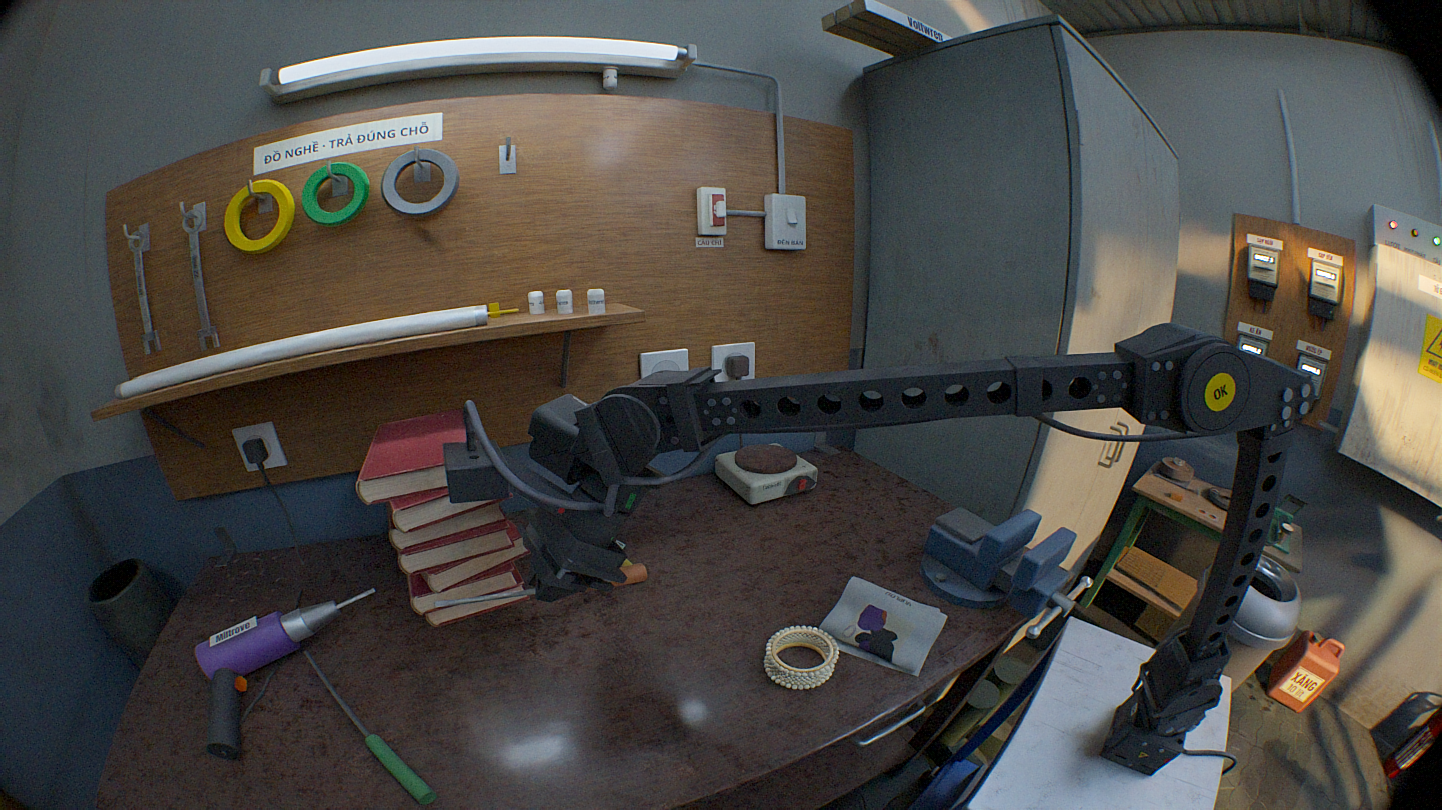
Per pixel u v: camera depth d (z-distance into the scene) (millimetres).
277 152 399
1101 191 461
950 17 712
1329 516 503
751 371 841
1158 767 210
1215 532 811
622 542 684
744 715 381
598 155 602
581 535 379
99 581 328
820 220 789
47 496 275
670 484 862
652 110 600
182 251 379
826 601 541
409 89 458
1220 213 782
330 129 423
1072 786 257
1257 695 527
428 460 446
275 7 273
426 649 447
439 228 557
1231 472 938
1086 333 550
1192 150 775
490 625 500
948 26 722
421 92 469
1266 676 566
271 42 309
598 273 677
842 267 847
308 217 448
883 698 383
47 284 231
